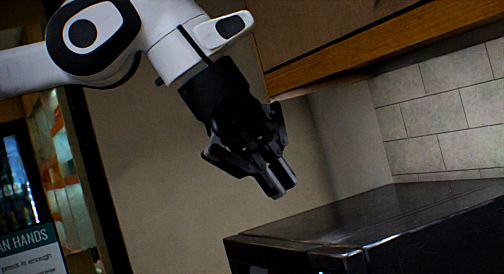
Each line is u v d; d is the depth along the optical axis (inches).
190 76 31.96
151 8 31.26
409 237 36.47
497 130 47.01
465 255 37.82
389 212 43.83
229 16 31.75
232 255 50.95
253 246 46.36
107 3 30.51
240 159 31.95
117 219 63.97
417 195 47.75
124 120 64.44
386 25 39.01
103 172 64.35
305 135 71.81
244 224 68.21
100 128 63.47
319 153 72.26
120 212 63.46
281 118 34.39
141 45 32.01
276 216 69.65
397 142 58.36
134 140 64.64
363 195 55.16
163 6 31.36
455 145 51.51
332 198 72.36
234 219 67.84
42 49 34.96
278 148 33.56
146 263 63.96
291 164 70.86
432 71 51.84
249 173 32.10
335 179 71.19
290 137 71.11
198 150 67.06
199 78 31.65
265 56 54.52
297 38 48.98
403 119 56.76
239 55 69.73
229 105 32.71
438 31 35.08
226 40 31.73
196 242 66.08
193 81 31.72
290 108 71.42
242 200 68.37
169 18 31.36
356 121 64.66
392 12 38.20
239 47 69.81
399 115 57.14
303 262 39.48
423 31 36.17
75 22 30.34
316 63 47.39
